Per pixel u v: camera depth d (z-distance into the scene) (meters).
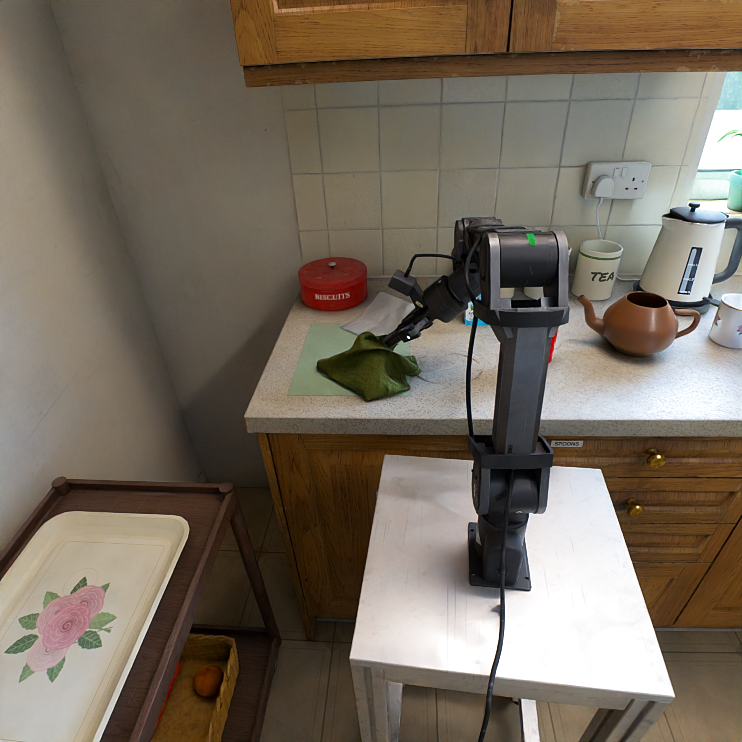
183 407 1.708
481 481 0.564
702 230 1.018
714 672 1.271
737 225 1.051
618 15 0.747
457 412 0.848
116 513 0.903
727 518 0.994
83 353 1.184
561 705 1.231
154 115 1.167
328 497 1.039
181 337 1.538
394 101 1.112
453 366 0.970
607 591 0.606
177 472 1.681
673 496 0.972
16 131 0.962
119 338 1.337
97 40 1.081
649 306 1.001
